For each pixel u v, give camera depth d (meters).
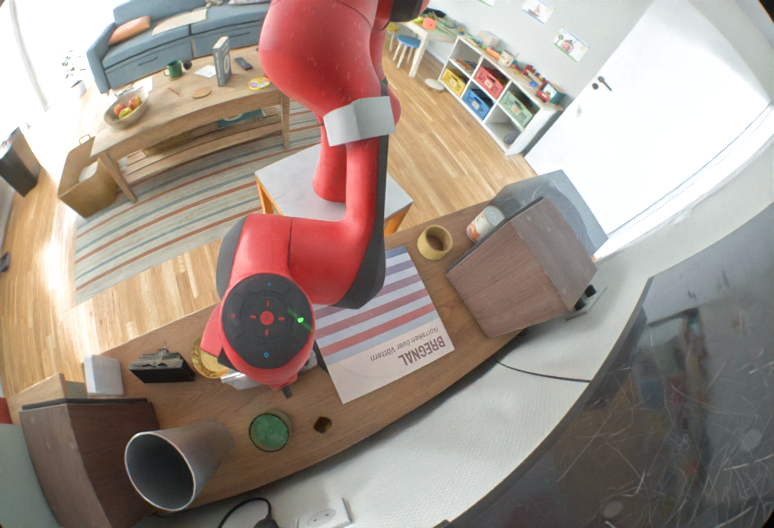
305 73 0.191
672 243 0.505
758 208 0.163
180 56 1.553
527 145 2.072
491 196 1.799
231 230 0.249
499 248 0.550
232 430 0.482
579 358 0.412
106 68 1.122
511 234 0.507
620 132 1.295
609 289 0.635
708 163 0.798
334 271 0.267
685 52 0.556
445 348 0.673
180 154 1.186
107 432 0.248
